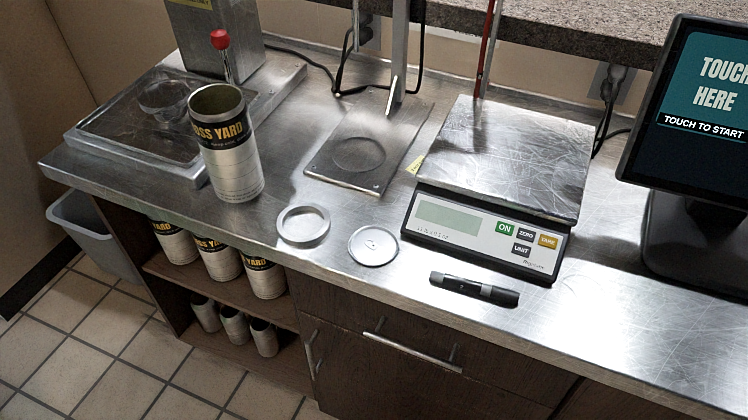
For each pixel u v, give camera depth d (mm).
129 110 945
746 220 773
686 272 706
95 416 1432
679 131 636
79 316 1654
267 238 776
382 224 795
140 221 1171
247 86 1004
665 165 655
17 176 1520
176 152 863
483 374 830
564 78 972
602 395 729
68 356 1558
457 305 695
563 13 836
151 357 1556
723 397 606
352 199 833
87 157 903
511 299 684
